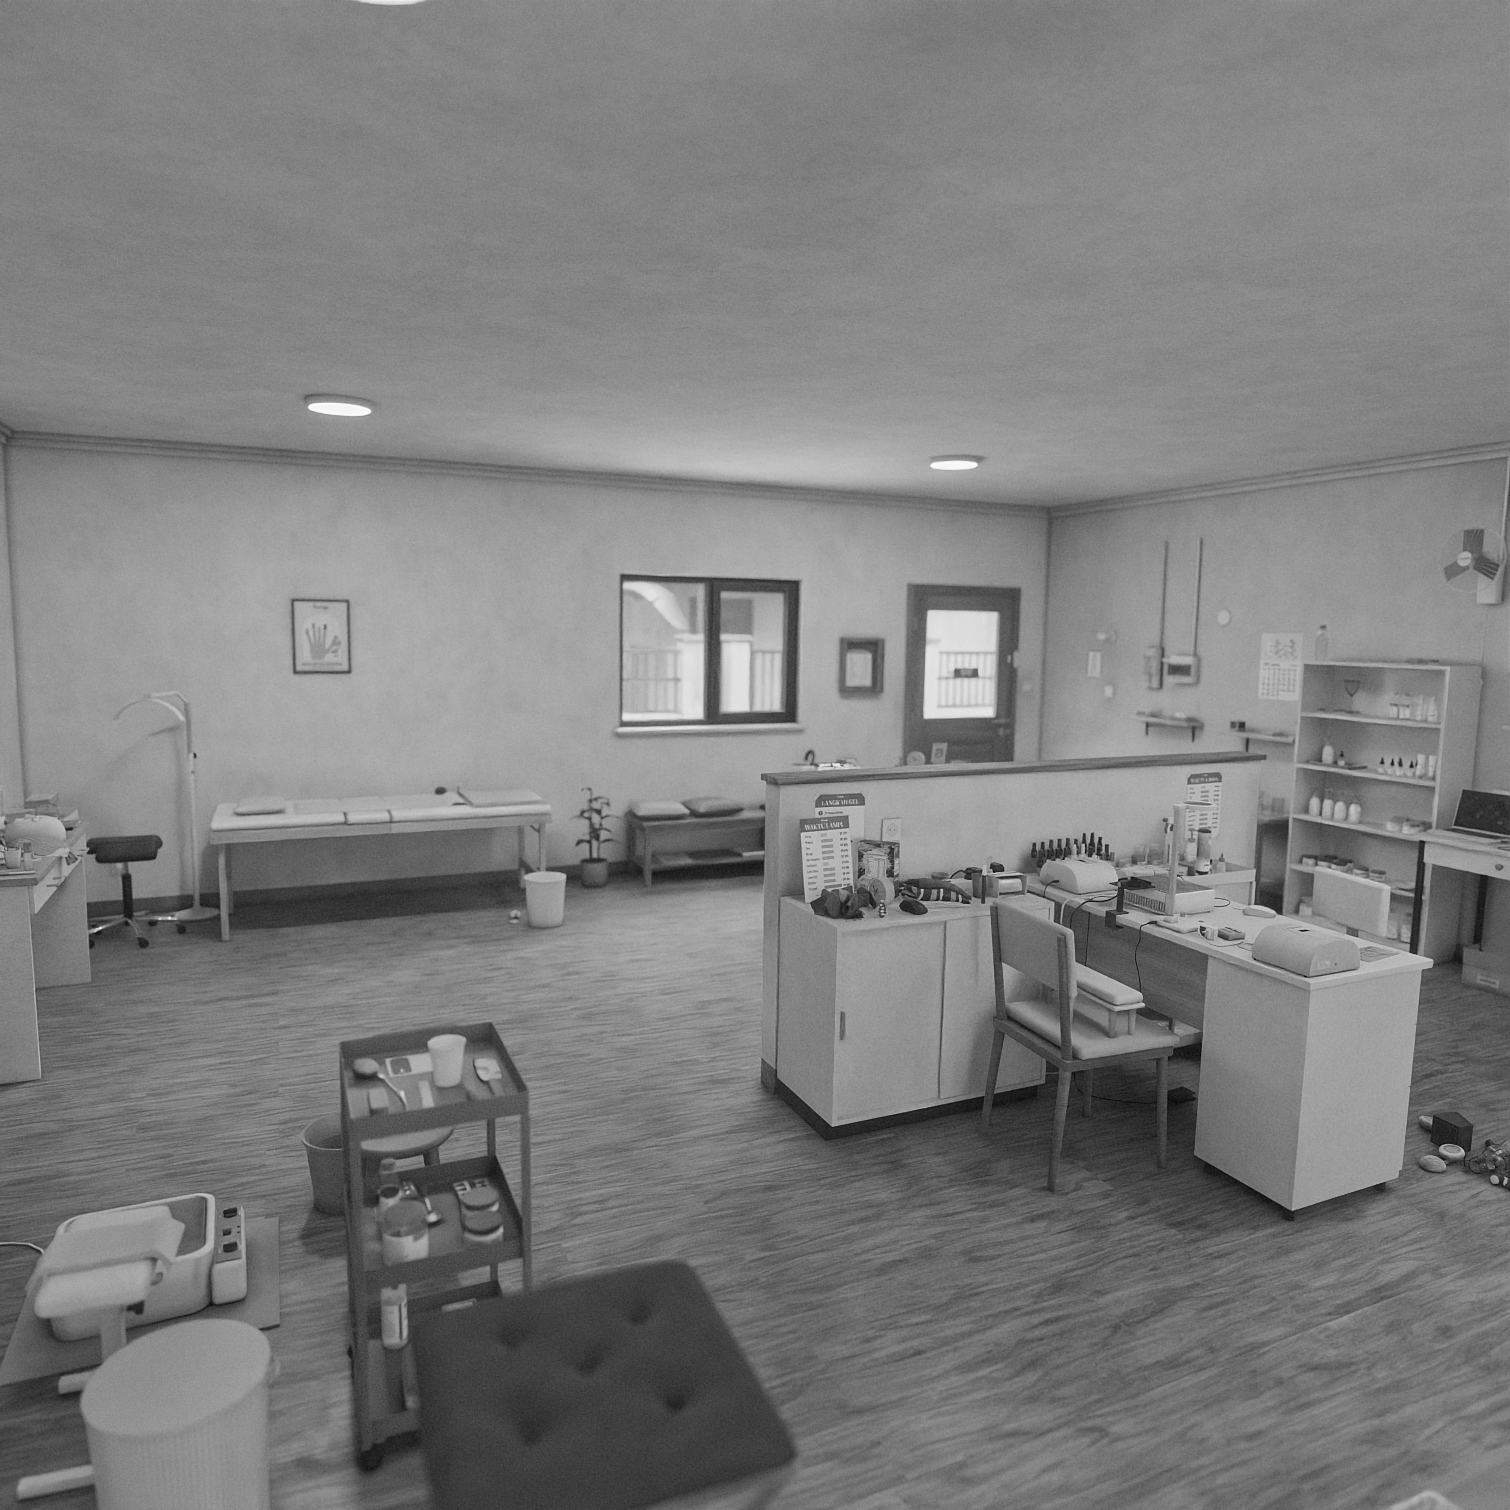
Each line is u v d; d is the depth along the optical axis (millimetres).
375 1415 2194
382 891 6752
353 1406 2318
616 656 7216
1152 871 3687
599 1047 4354
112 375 4352
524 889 6950
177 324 3595
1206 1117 3362
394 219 2643
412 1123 2069
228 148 2247
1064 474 6734
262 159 2301
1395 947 5708
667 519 7257
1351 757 6201
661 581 7367
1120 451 5849
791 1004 3793
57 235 2762
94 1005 4716
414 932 5937
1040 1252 2947
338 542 6417
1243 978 3215
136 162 2317
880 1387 2408
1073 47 1814
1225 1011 3282
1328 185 2347
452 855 6910
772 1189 3266
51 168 2348
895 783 4001
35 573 5795
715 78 1941
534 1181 3289
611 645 7193
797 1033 3755
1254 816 4819
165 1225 2259
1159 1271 2863
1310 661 6132
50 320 3553
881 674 8020
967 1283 2802
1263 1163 3166
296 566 6336
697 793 7574
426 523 6614
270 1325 2571
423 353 3959
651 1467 1186
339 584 6446
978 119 2081
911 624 8138
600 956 5561
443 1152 3460
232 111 2082
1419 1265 2894
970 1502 2085
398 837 6756
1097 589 8113
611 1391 1286
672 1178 3322
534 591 6939
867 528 7902
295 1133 3568
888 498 7891
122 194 2493
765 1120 3727
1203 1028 3364
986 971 3736
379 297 3281
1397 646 5931
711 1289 2762
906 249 2807
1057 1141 3261
